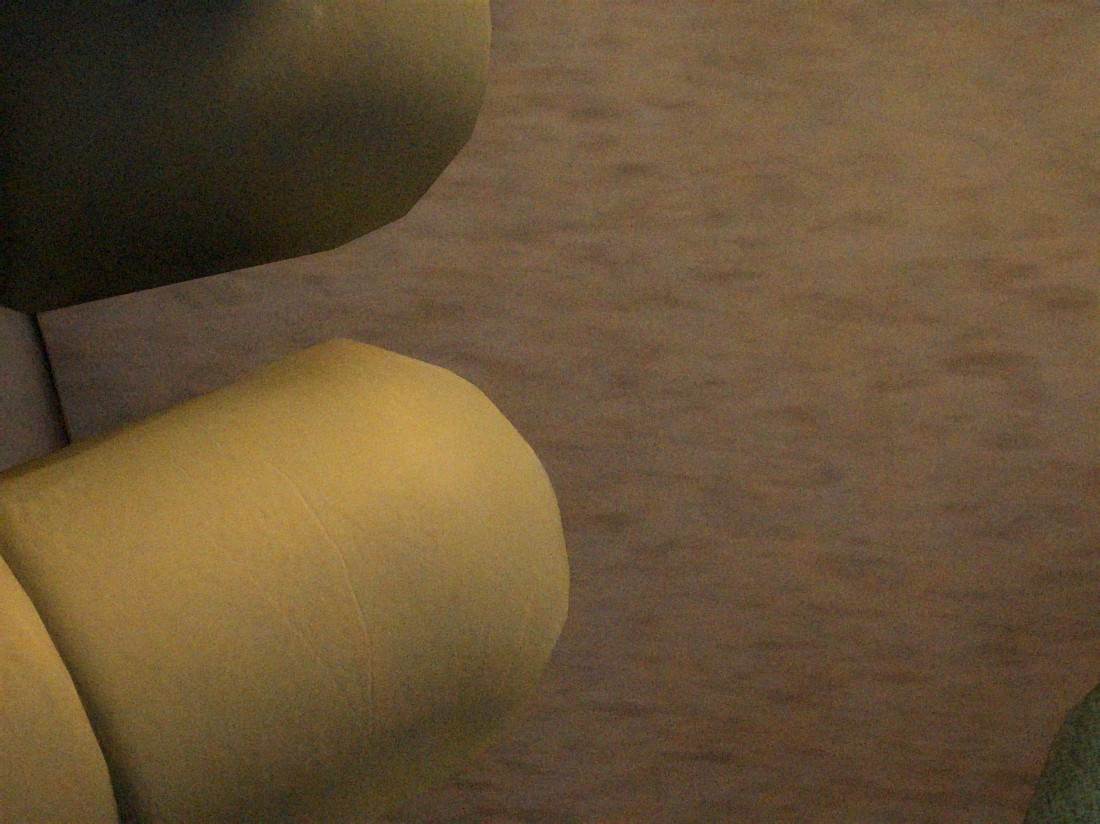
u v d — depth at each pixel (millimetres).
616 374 436
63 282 59
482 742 59
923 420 436
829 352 427
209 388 451
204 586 52
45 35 54
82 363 450
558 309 427
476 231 416
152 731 50
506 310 428
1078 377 424
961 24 374
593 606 484
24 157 55
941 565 463
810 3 374
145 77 56
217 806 52
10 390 441
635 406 442
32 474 54
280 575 53
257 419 56
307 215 62
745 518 460
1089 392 426
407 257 422
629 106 392
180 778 51
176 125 57
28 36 54
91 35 55
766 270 414
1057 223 400
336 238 65
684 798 527
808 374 431
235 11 57
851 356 427
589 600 483
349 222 63
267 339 440
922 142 391
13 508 52
